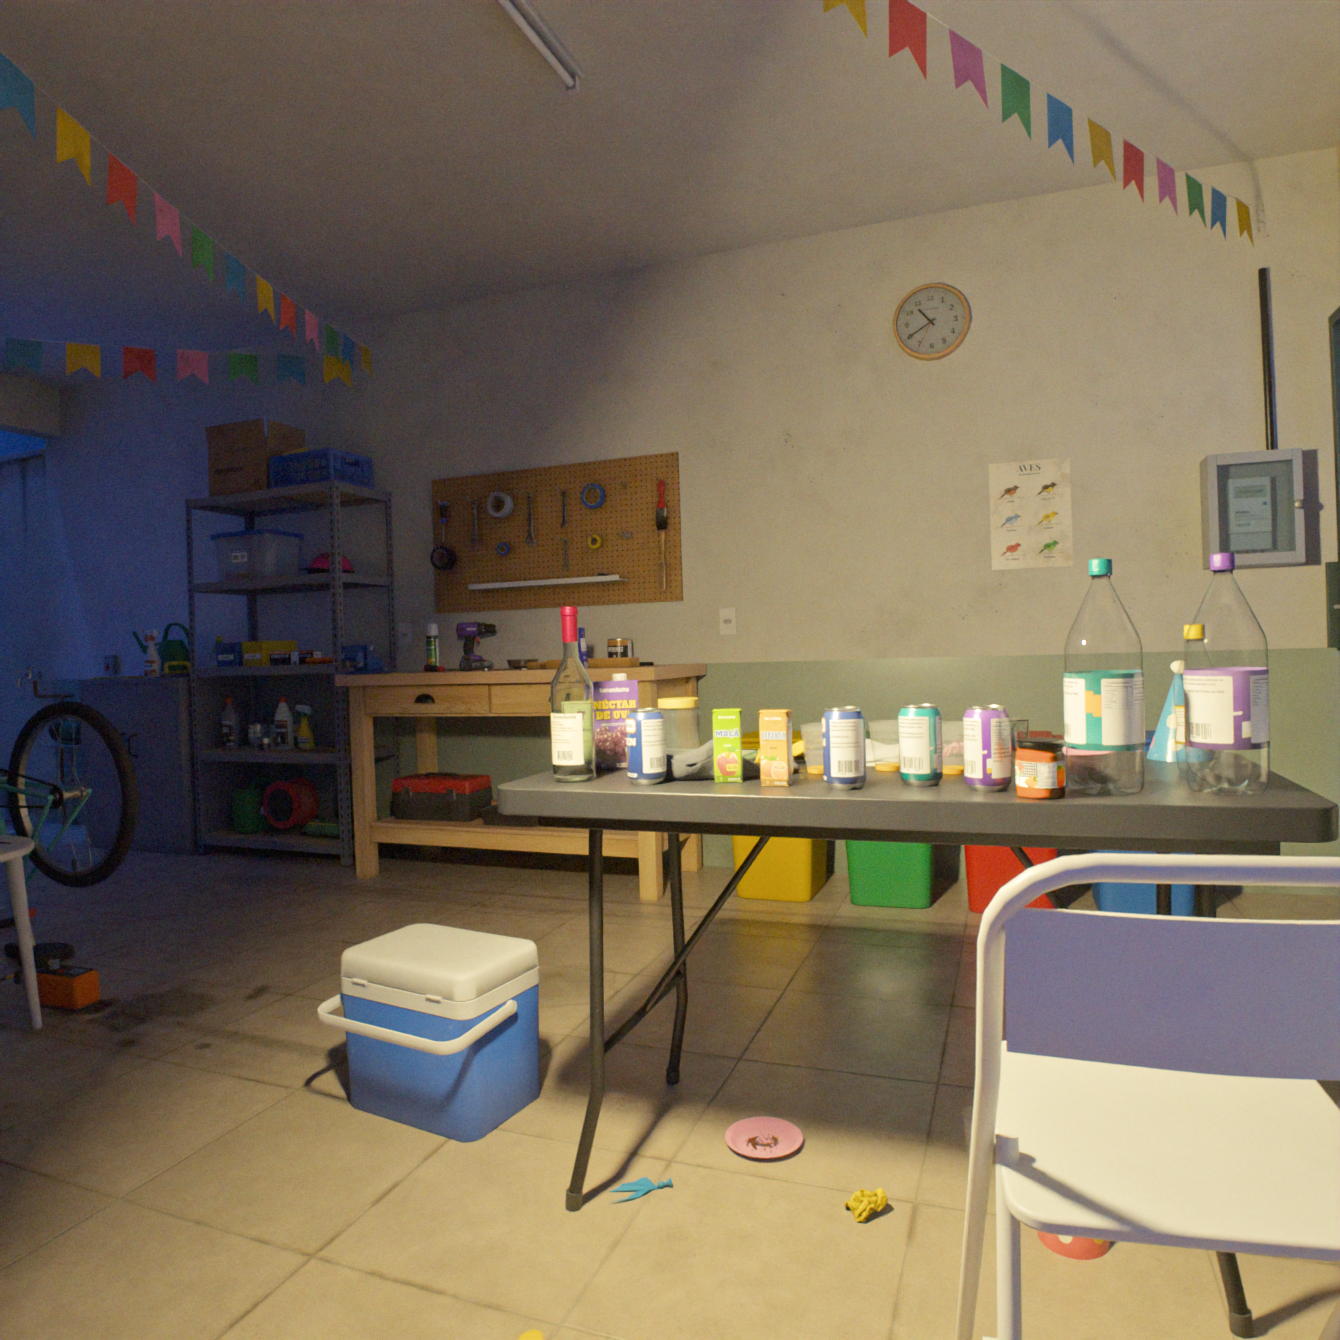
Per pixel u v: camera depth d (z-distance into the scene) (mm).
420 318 4498
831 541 3802
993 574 3578
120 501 5275
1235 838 1129
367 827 3955
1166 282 3331
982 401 3576
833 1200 1541
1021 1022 732
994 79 2737
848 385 3761
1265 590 3243
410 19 2397
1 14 2267
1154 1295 1268
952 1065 2029
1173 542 3347
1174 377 3331
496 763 4399
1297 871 658
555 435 4246
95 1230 1486
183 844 4517
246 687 4911
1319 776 3194
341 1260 1411
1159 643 3372
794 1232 1458
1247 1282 1280
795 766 1564
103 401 5312
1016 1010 733
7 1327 1251
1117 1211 772
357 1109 1906
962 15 2443
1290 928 663
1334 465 3052
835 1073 2015
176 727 4514
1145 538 3381
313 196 3324
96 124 2788
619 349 4122
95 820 4745
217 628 5020
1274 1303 1233
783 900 3416
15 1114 1886
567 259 3967
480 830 3763
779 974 2650
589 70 2652
